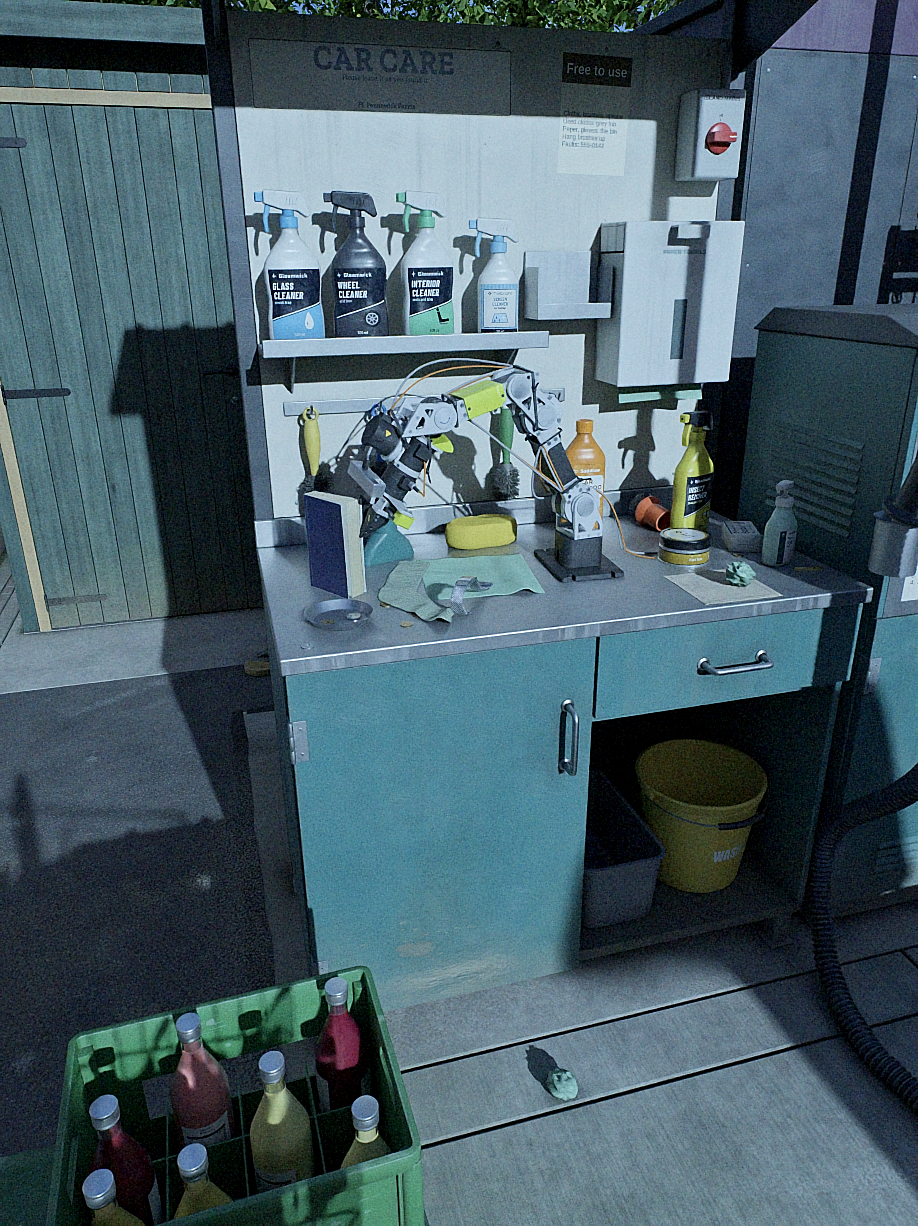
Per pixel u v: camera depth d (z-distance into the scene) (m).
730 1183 1.459
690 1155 1.505
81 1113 1.096
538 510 2.004
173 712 3.019
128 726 2.930
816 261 2.179
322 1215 0.974
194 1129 1.135
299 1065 1.683
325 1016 1.240
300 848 1.508
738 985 1.857
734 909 1.894
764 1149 1.514
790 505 1.679
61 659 3.438
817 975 1.880
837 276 2.210
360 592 1.591
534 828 1.604
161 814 2.458
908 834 1.921
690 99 1.727
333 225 1.604
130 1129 1.207
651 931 1.834
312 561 1.614
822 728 1.758
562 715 1.528
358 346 1.624
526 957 1.718
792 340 1.815
